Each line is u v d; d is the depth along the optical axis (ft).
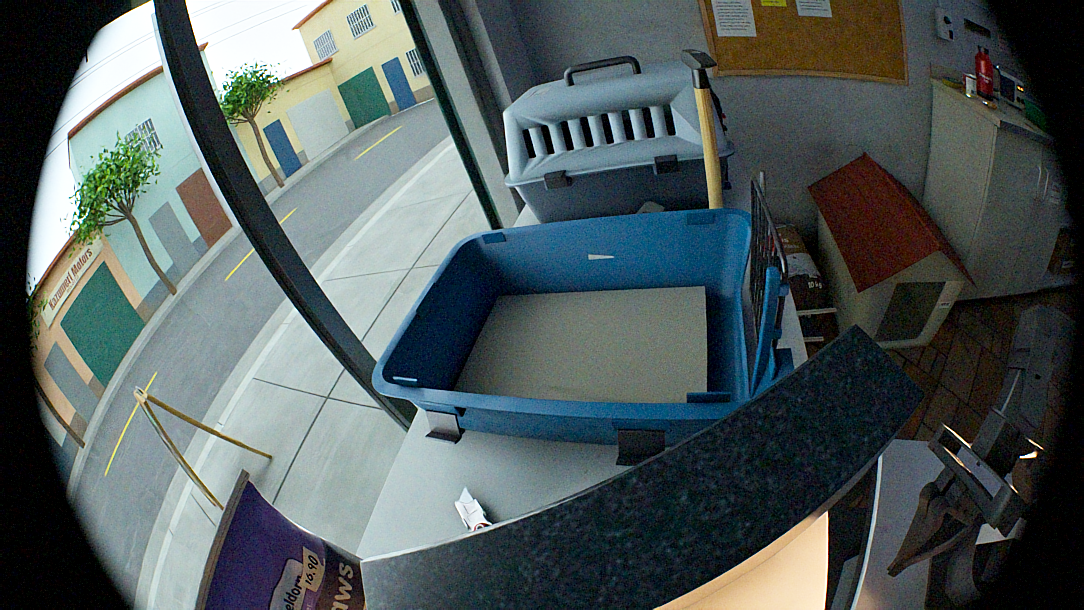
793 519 0.285
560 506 0.384
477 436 1.684
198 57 0.886
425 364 1.759
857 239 3.185
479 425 1.589
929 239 2.328
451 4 2.923
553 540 0.354
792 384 0.402
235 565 0.518
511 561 0.344
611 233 1.903
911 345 3.182
